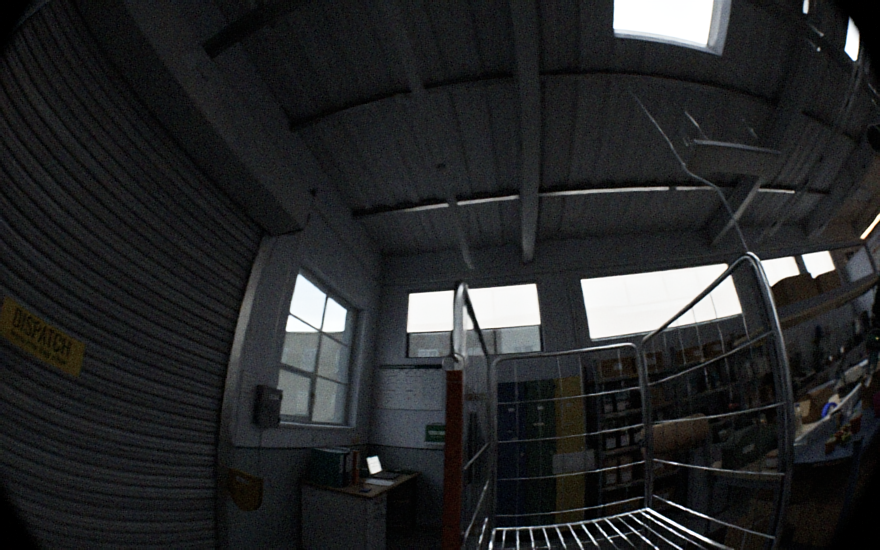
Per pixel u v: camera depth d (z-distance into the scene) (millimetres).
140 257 1042
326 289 3214
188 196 1368
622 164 2732
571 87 2086
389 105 2379
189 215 1376
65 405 469
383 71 2075
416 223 3928
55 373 466
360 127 2587
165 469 907
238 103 1356
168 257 1228
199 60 998
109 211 851
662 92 1893
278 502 1703
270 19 1193
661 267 3541
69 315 601
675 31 1486
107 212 831
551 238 4118
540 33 1688
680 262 3449
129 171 941
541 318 3709
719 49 1298
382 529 1943
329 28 1689
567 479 2325
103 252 817
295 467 2031
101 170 763
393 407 3540
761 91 1377
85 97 547
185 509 904
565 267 3841
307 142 2711
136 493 659
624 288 3609
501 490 2435
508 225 3901
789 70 931
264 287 2099
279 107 2268
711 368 2677
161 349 1114
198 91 1050
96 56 507
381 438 3381
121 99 780
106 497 473
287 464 1951
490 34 1759
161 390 1058
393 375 3744
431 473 3051
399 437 3346
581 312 3555
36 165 366
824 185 1825
